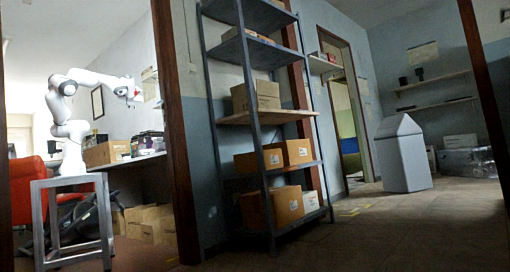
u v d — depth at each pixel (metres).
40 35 3.793
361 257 1.438
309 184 2.389
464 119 4.249
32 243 2.550
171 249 2.091
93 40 4.136
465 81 4.233
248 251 1.801
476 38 1.641
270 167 1.844
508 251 1.273
